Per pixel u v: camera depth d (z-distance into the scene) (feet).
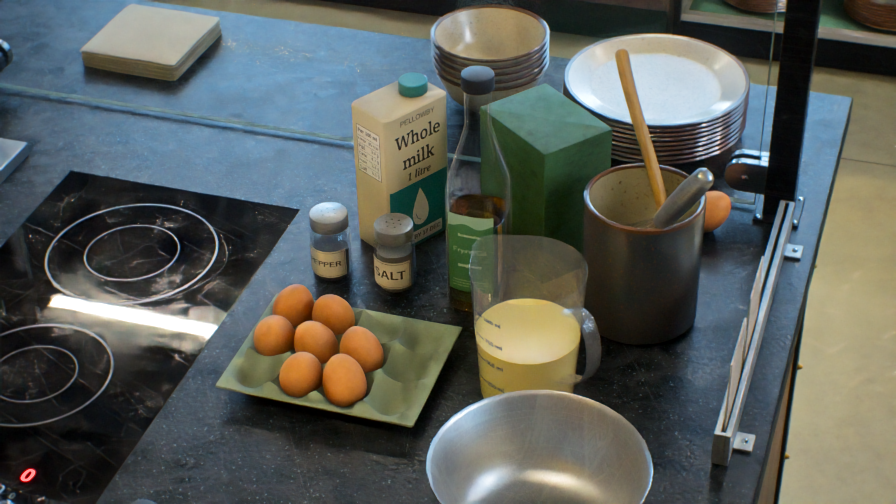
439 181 6.030
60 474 5.154
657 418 5.297
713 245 6.062
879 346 10.190
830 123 6.733
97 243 6.171
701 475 5.078
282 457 5.194
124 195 6.432
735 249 6.038
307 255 6.077
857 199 11.505
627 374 5.478
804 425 9.620
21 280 5.993
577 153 5.647
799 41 5.741
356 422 5.319
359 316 5.636
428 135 5.874
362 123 5.797
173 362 5.589
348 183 6.463
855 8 12.651
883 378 9.943
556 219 5.756
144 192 6.445
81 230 6.244
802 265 5.947
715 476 5.073
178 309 5.828
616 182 5.628
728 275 5.910
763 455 5.144
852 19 12.810
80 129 6.849
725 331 5.650
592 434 4.953
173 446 5.249
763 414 5.299
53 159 6.664
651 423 5.278
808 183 6.379
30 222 6.297
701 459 5.136
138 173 6.562
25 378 5.540
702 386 5.419
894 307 10.503
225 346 5.655
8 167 6.556
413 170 5.902
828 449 9.449
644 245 5.327
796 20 5.699
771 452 7.076
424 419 5.322
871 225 11.245
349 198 6.377
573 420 4.975
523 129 5.694
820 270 10.844
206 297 5.881
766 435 5.218
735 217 6.204
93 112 6.959
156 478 5.131
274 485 5.092
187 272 6.007
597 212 5.387
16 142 6.665
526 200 5.774
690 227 5.346
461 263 5.627
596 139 5.666
